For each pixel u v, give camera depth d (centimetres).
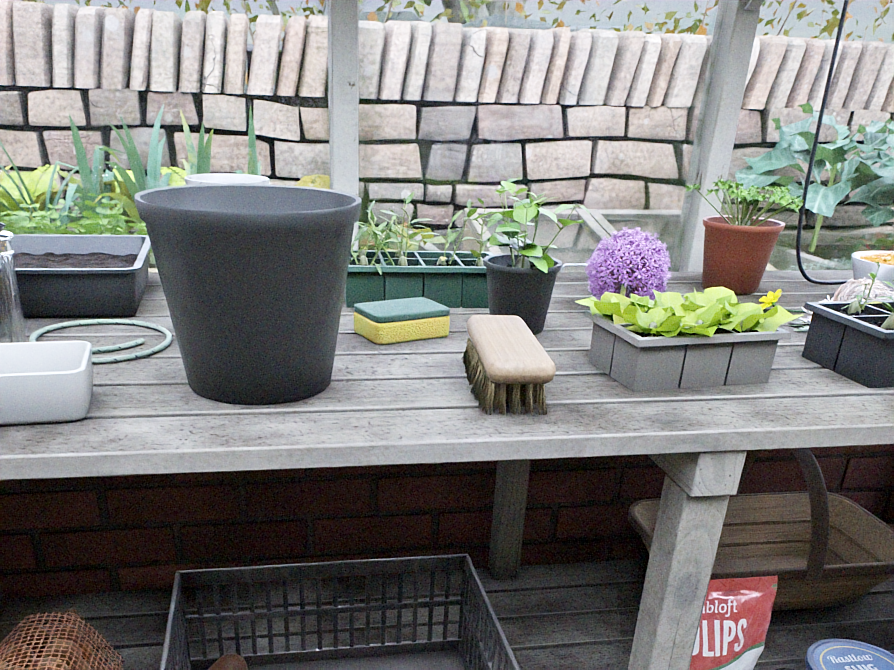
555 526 152.8
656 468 150.0
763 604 99.5
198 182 96.7
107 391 74.2
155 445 63.7
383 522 145.9
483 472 145.1
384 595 116.2
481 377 74.3
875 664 108.2
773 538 146.0
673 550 77.0
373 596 135.7
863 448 155.4
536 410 73.3
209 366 70.7
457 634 127.1
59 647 103.4
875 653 110.3
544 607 134.4
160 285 112.9
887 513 163.8
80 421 67.6
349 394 75.6
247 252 64.1
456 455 67.0
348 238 69.9
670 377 79.1
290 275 66.2
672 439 69.7
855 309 86.0
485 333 77.2
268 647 122.7
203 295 66.7
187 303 68.0
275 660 118.1
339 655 119.6
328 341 73.1
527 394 71.6
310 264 66.8
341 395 75.3
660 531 79.3
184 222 63.2
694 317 80.7
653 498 142.4
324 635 125.8
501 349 72.5
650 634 82.6
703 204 131.5
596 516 152.6
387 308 91.8
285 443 64.9
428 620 119.5
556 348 91.1
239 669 111.8
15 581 139.3
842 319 83.5
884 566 124.9
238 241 63.6
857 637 129.9
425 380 79.9
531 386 71.4
